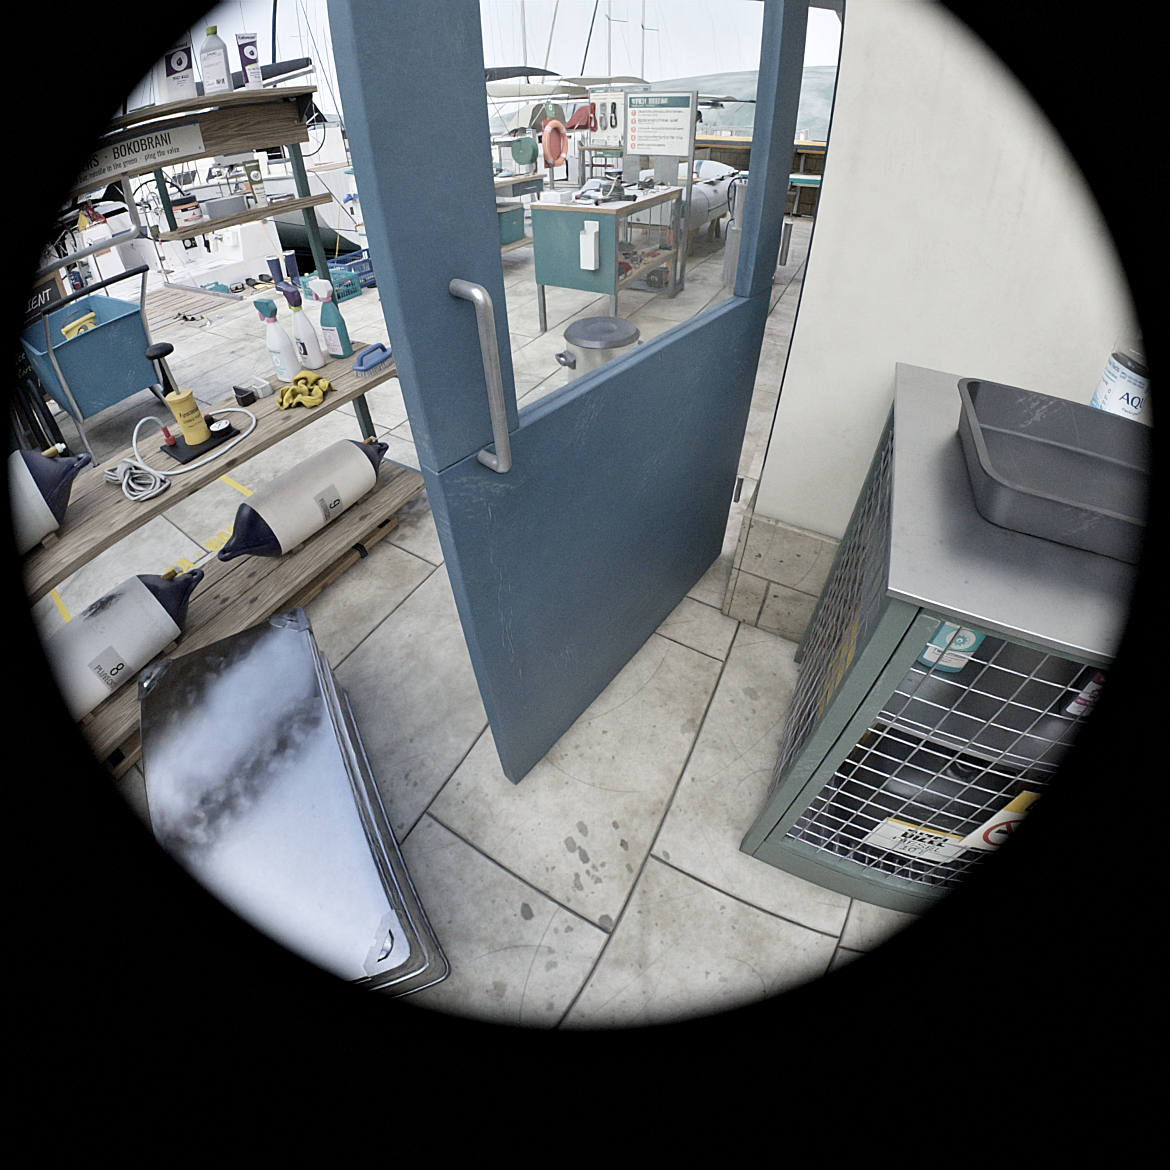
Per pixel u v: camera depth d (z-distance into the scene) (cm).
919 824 76.9
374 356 158.3
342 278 423.3
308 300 440.1
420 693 135.2
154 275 590.2
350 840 75.8
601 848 103.3
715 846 102.5
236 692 97.7
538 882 97.7
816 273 95.4
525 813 109.7
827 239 91.3
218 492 210.7
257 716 93.6
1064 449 66.2
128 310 231.9
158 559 176.4
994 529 53.9
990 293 81.3
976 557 50.6
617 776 116.5
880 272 89.4
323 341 353.8
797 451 116.9
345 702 127.7
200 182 745.4
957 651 68.2
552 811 110.1
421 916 88.0
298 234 751.1
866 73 74.2
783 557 131.9
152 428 259.7
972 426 59.5
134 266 658.4
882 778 80.5
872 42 71.1
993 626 44.0
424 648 147.2
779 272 476.0
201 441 123.3
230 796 79.9
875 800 80.6
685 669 140.1
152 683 97.4
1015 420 69.0
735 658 142.3
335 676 139.0
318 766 86.1
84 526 97.9
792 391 110.2
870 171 81.8
